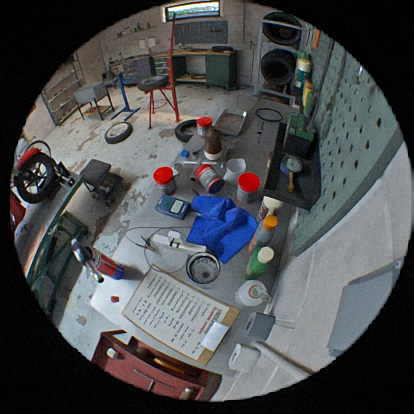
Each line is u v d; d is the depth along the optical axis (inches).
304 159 17.93
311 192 15.03
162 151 86.40
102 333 17.44
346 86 8.69
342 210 8.57
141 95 133.19
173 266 21.87
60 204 44.34
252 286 15.01
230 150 33.31
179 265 21.95
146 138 93.64
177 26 99.76
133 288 20.02
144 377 15.00
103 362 15.35
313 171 15.96
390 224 4.43
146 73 132.64
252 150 33.27
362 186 6.65
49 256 49.56
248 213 25.19
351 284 3.95
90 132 105.87
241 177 24.64
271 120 38.70
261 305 18.70
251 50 106.14
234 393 9.37
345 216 8.80
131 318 17.53
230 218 24.34
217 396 12.21
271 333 12.33
